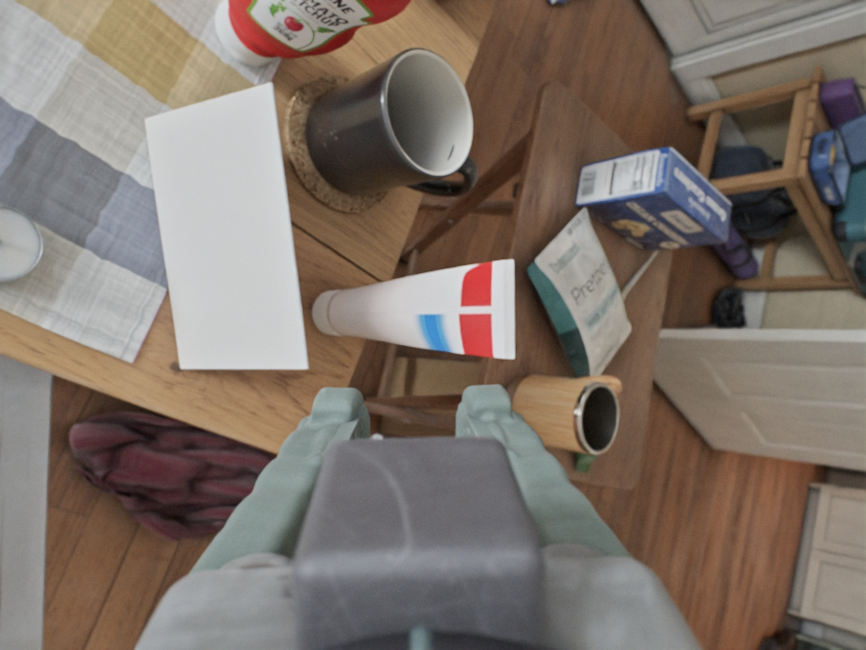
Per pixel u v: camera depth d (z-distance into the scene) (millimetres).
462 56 558
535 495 157
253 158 336
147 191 374
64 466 992
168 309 384
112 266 361
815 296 2647
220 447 1098
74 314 348
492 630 77
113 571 1043
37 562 423
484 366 709
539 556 77
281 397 437
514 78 1745
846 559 3280
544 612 96
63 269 344
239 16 369
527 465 172
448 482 92
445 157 432
